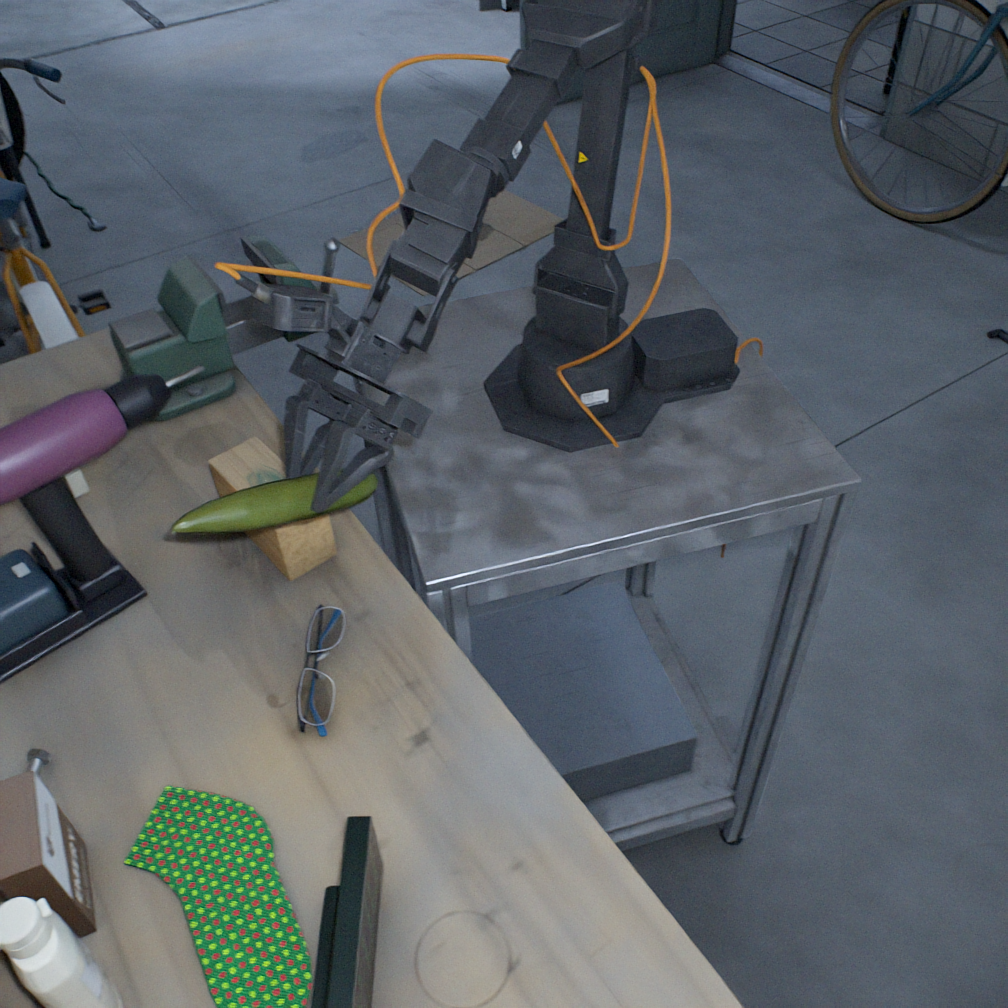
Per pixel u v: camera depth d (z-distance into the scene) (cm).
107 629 90.6
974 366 252.4
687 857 161.4
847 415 240.1
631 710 152.4
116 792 78.6
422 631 89.3
